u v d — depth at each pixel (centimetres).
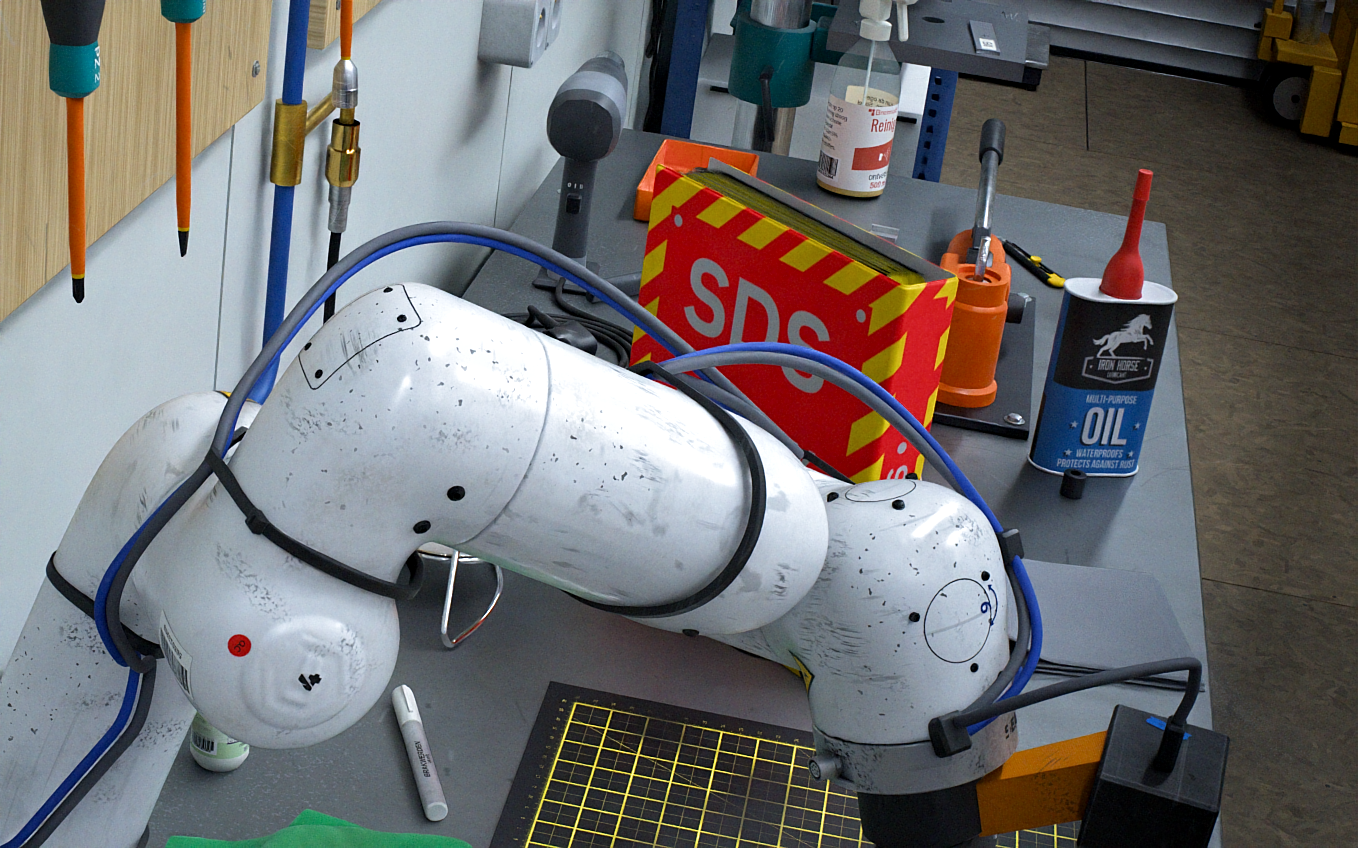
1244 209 578.1
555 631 174.4
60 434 142.8
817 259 163.3
